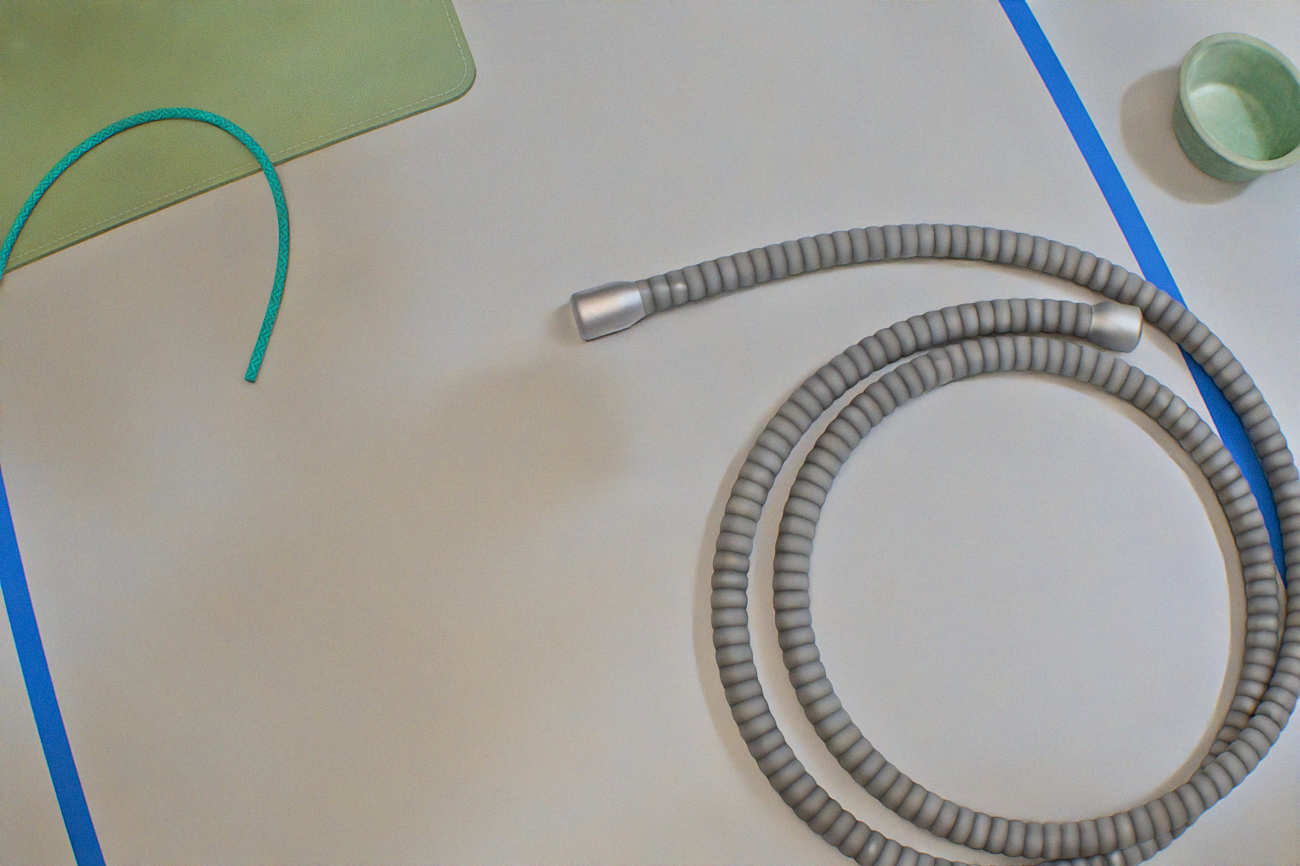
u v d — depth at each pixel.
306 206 0.618
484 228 0.614
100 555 0.573
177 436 0.588
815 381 0.576
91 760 0.548
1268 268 0.606
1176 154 0.622
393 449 0.585
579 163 0.622
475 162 0.623
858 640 0.560
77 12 0.648
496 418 0.589
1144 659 0.556
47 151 0.625
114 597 0.568
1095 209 0.614
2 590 0.568
